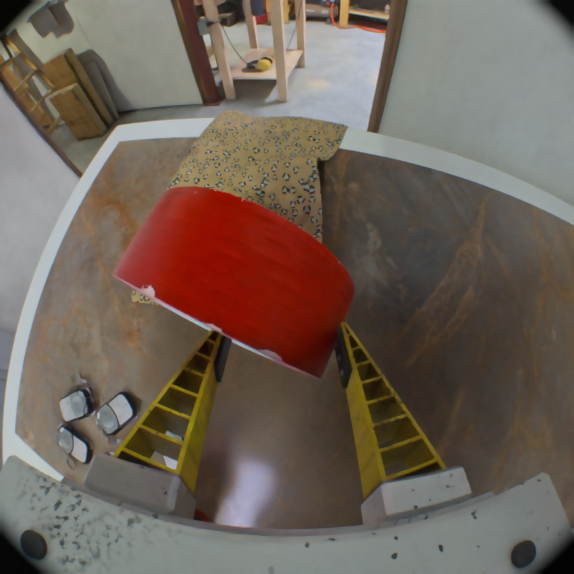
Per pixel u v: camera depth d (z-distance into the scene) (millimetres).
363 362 103
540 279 269
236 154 347
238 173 330
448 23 207
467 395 233
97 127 1567
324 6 2033
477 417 223
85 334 272
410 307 268
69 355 263
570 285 263
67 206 349
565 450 185
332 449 226
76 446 214
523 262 279
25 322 282
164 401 81
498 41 194
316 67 1795
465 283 274
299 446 228
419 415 231
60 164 693
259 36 2137
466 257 284
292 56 1586
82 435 226
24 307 291
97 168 372
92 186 355
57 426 231
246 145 342
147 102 1653
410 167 332
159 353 263
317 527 196
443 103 340
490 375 237
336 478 215
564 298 257
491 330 253
